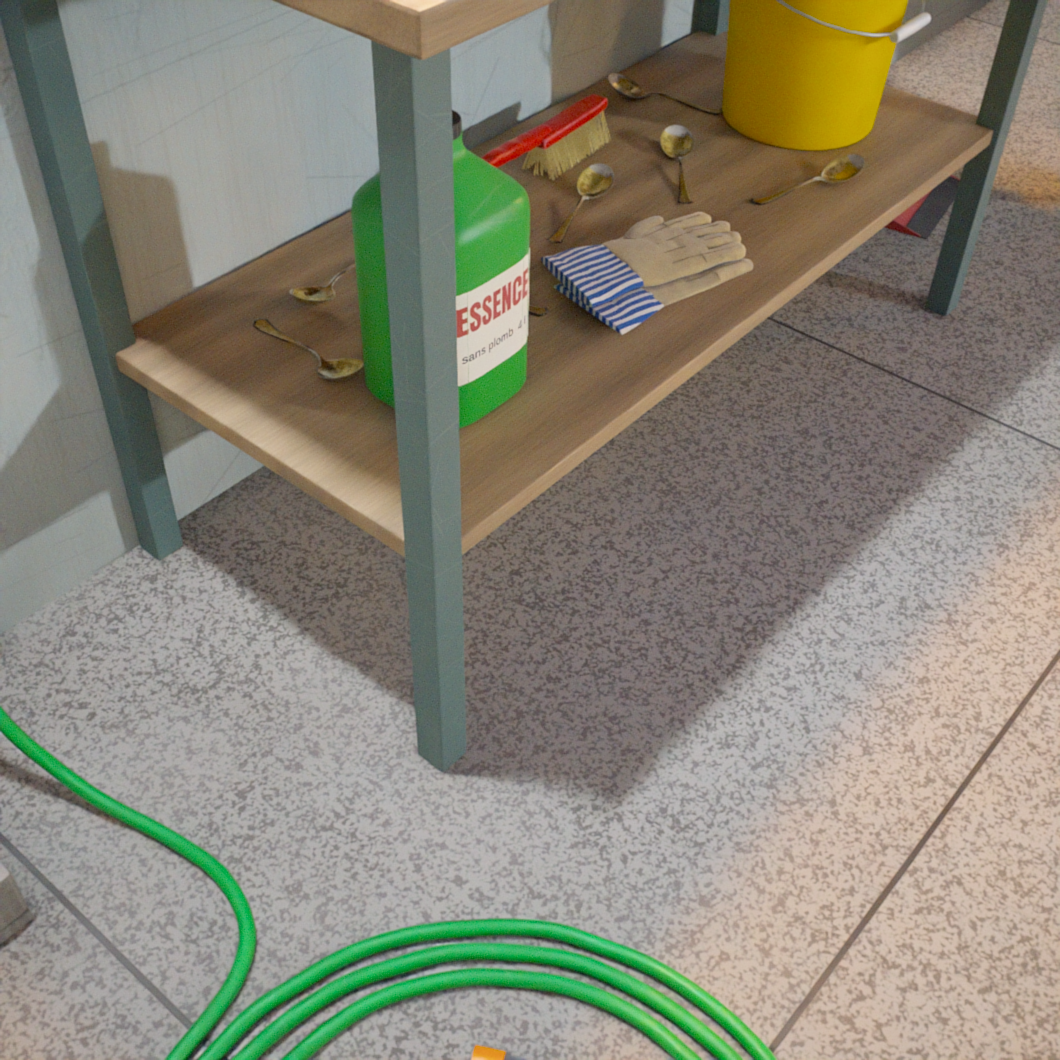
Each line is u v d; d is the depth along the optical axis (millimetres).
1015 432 1893
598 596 1634
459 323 1261
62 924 1290
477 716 1491
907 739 1480
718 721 1493
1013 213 2358
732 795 1419
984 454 1855
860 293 2155
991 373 1998
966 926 1309
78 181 1302
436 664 1304
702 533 1723
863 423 1901
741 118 1846
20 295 1365
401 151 923
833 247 1641
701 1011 1238
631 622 1603
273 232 1609
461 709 1392
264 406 1381
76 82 1299
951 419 1912
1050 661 1570
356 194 1251
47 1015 1222
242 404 1383
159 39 1351
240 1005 1233
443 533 1189
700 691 1525
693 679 1538
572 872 1345
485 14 873
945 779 1440
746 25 1756
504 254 1258
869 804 1414
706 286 1549
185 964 1262
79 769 1426
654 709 1504
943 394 1956
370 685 1522
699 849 1368
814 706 1512
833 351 2032
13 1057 1192
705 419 1901
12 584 1546
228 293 1537
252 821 1382
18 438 1451
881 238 2285
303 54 1512
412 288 1000
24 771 1423
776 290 1566
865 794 1423
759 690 1528
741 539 1716
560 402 1397
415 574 1235
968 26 2980
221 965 1262
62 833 1367
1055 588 1661
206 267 1550
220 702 1499
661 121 1887
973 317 2109
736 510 1757
